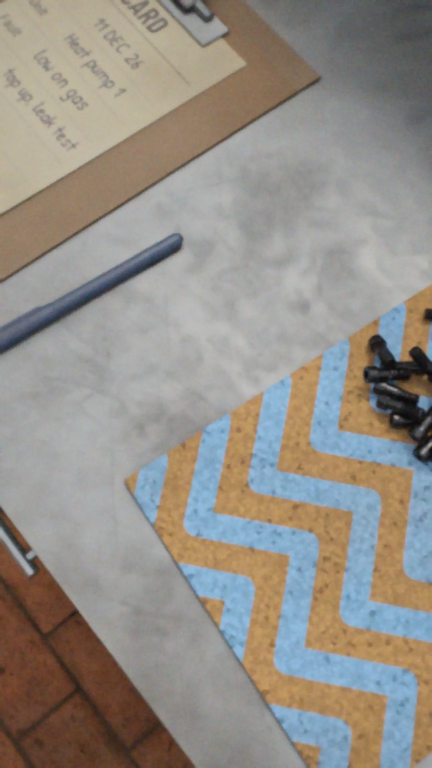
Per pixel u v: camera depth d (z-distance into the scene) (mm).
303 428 473
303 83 561
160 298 505
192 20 575
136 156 538
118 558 449
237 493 459
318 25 583
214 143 542
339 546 449
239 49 571
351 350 491
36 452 469
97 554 449
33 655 1246
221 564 445
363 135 550
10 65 562
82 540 452
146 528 455
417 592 441
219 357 492
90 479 464
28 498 460
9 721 1213
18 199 523
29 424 475
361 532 452
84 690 1231
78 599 441
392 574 444
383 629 434
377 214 528
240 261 515
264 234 522
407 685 425
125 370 488
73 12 579
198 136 544
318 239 521
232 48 571
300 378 484
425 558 448
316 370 486
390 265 515
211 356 492
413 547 450
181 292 507
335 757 412
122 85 557
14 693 1227
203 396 483
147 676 428
